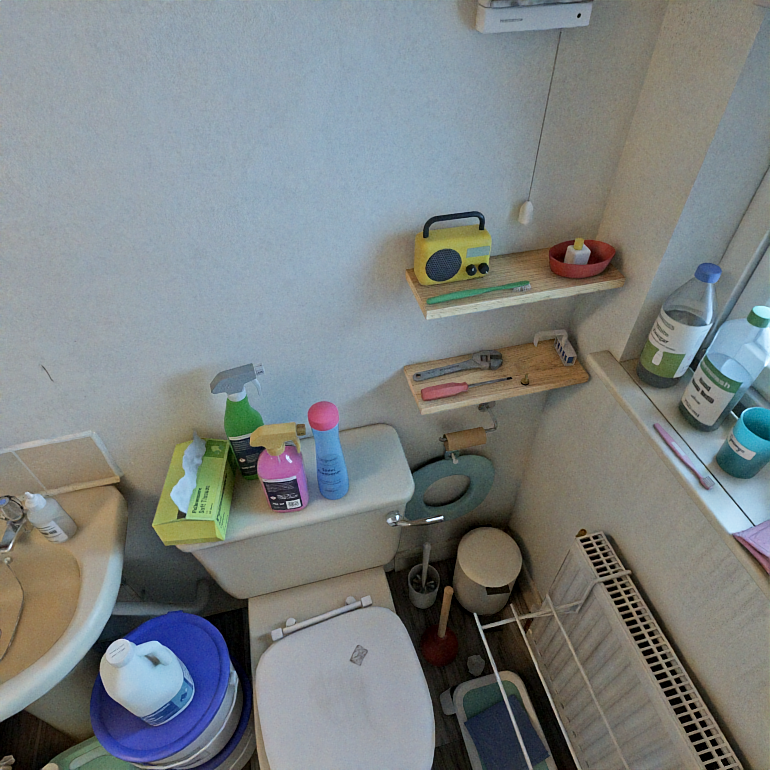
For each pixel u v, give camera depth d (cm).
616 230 96.5
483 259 90.7
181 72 67.1
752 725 85.9
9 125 66.6
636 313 95.3
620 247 96.3
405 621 173.2
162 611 146.5
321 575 133.7
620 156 91.5
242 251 86.6
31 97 65.1
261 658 122.1
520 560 160.3
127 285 85.8
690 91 74.8
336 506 109.6
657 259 87.5
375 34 69.5
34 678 88.7
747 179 79.2
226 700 117.1
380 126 77.9
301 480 102.2
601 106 84.2
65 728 133.6
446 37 71.8
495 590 154.4
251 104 71.7
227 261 87.2
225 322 95.6
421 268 89.7
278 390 110.9
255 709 118.2
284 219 84.5
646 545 105.5
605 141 88.8
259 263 88.9
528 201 91.4
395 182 84.7
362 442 121.5
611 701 112.7
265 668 120.1
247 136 74.4
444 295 89.1
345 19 67.5
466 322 110.5
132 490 122.0
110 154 71.8
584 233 101.5
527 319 114.3
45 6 59.6
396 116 77.5
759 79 68.1
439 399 107.6
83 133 69.2
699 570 91.5
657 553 102.4
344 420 123.0
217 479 105.4
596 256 97.3
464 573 158.5
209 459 108.5
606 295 103.2
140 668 95.4
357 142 78.8
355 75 72.3
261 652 126.5
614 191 95.1
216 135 73.3
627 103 84.9
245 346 100.6
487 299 90.0
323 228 87.3
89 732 138.7
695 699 92.6
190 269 86.6
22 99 65.1
